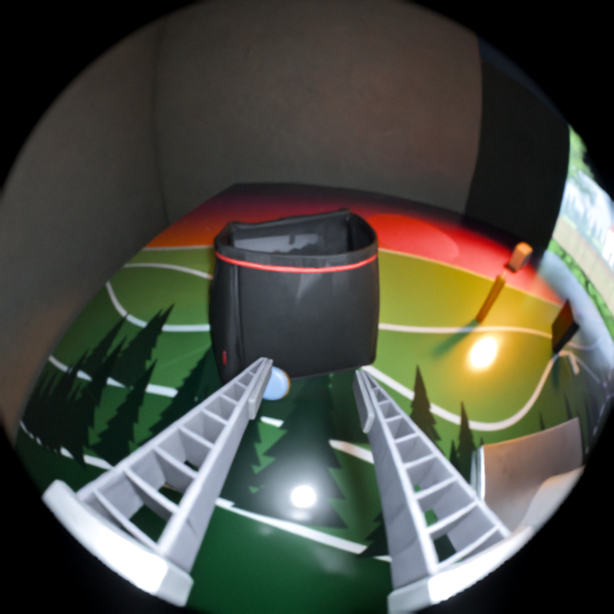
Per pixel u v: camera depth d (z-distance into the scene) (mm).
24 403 323
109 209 834
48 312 546
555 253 3341
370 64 616
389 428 61
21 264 355
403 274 451
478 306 388
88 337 300
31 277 426
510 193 1727
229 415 64
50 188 410
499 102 1022
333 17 410
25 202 289
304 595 83
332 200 773
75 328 310
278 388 251
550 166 1186
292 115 879
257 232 306
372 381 87
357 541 136
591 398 163
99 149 604
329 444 221
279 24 469
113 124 604
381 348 317
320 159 1026
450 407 244
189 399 250
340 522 155
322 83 738
